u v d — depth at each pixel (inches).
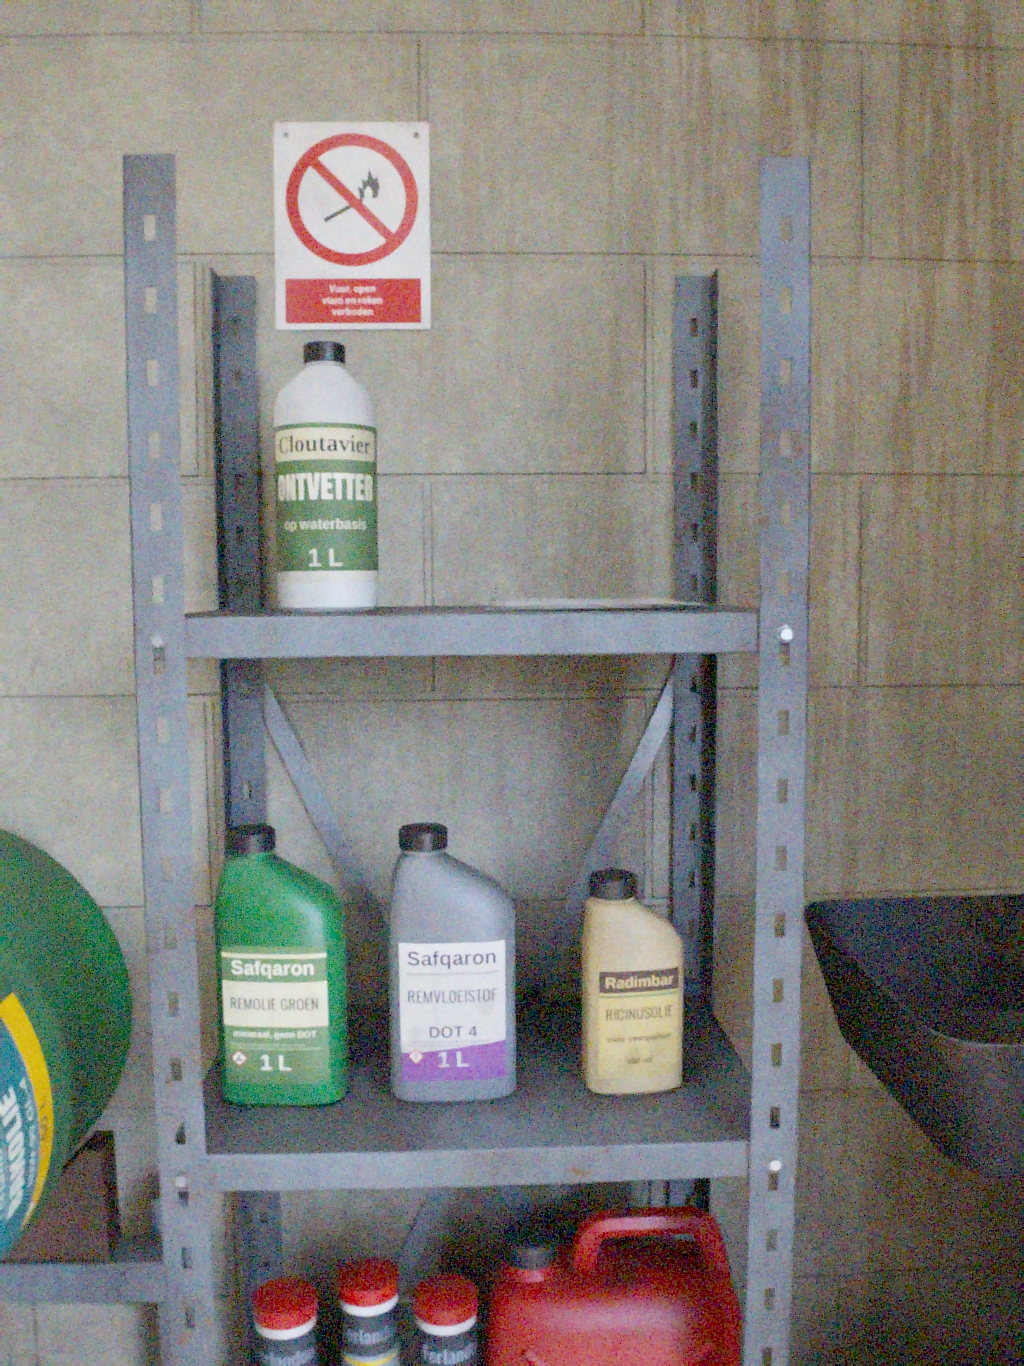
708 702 44.95
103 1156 40.00
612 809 45.34
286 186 42.93
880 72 43.60
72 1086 36.31
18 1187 32.25
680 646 32.26
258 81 42.63
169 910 32.09
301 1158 33.07
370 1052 40.42
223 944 35.65
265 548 44.16
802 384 31.61
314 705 44.76
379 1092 37.18
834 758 45.85
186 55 42.42
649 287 43.94
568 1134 34.20
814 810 46.00
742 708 45.51
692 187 43.68
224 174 42.87
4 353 43.08
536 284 43.75
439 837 36.04
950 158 44.01
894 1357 48.29
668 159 43.55
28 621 43.99
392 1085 36.63
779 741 32.44
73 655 44.18
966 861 46.47
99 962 41.52
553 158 43.36
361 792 45.13
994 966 40.73
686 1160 33.59
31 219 42.69
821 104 43.62
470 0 42.71
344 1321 38.85
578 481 44.46
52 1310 46.43
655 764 45.55
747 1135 33.96
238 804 44.48
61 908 40.93
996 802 46.32
